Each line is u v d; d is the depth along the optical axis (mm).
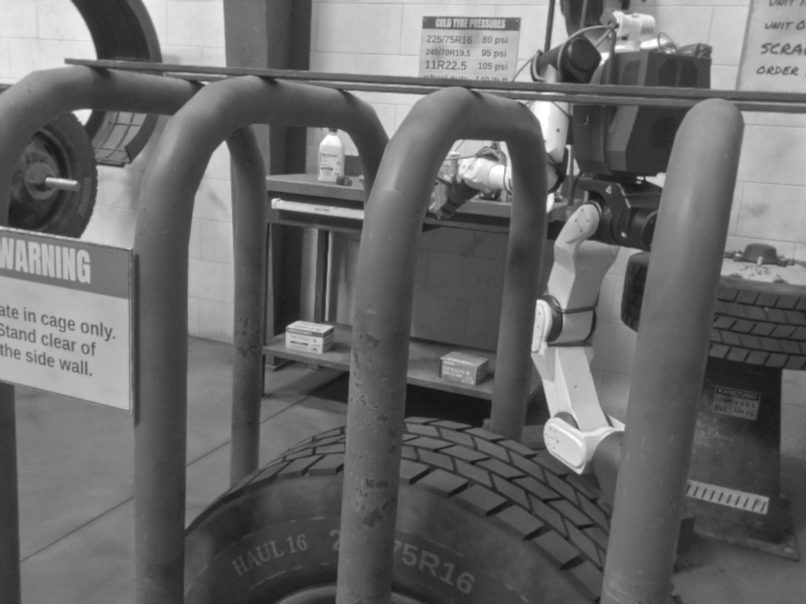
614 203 2005
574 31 2799
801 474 2813
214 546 959
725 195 618
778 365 1999
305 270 3648
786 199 2819
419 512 840
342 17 3351
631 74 1886
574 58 1862
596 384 3208
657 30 2884
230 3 3104
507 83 806
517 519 823
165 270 797
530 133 1052
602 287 3127
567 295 2224
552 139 1878
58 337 850
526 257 1213
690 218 608
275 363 3529
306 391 3278
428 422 1017
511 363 1253
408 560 850
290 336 3081
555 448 2210
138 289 804
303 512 897
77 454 2539
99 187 4035
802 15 2690
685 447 628
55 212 3330
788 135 2781
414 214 700
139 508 858
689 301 601
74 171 3369
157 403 827
